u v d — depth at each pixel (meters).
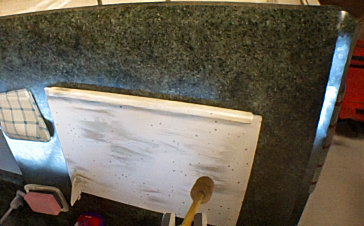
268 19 0.363
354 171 0.800
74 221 0.964
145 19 0.463
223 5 0.397
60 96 0.632
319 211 0.742
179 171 0.609
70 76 0.611
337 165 0.839
